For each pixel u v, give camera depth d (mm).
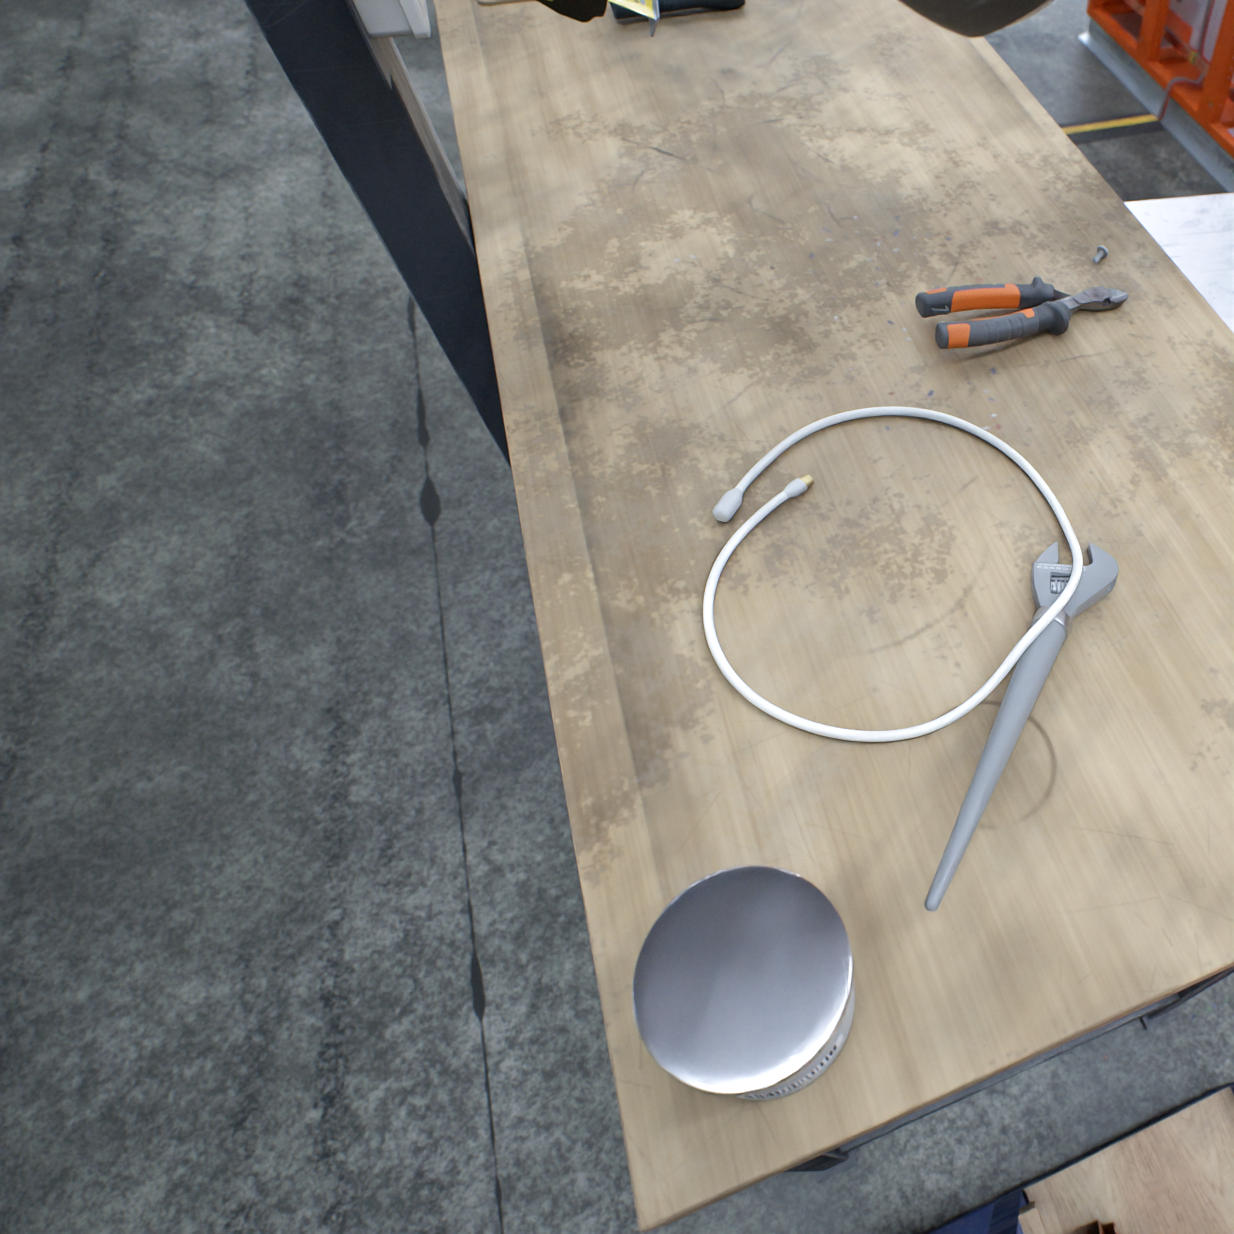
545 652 521
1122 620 559
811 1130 395
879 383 666
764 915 362
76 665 1477
